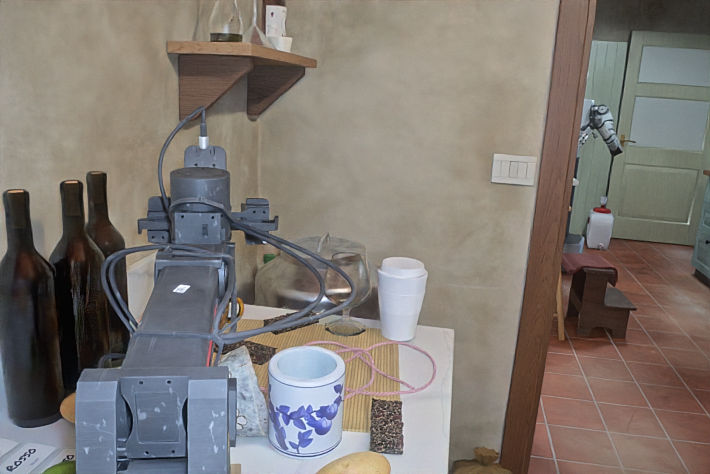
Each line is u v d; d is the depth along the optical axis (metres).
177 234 0.577
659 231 5.855
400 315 1.020
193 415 0.327
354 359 0.960
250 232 0.606
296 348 0.740
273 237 0.598
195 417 0.327
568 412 2.546
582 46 1.482
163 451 0.350
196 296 0.453
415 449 0.728
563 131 1.541
